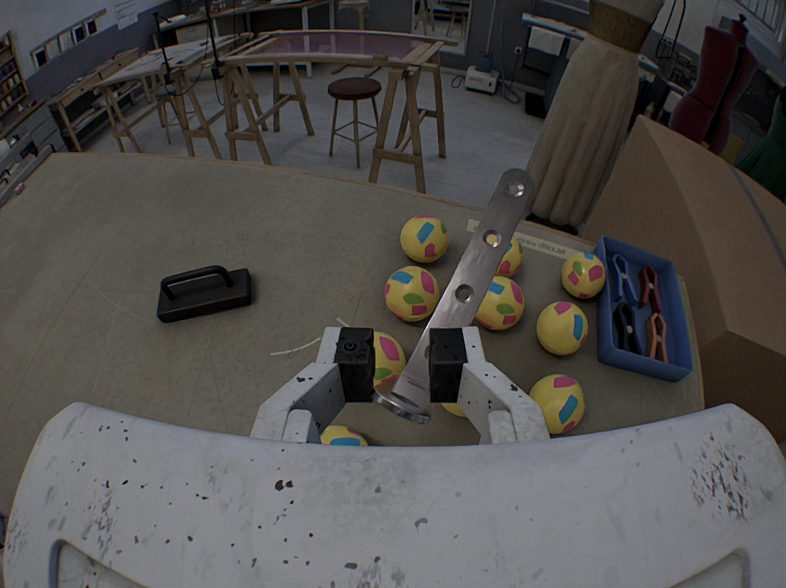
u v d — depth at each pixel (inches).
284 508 2.02
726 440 2.02
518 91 122.30
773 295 18.55
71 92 75.48
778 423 21.26
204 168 24.54
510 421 2.92
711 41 29.50
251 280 18.18
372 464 2.34
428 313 15.89
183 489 2.04
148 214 21.43
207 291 16.59
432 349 3.82
